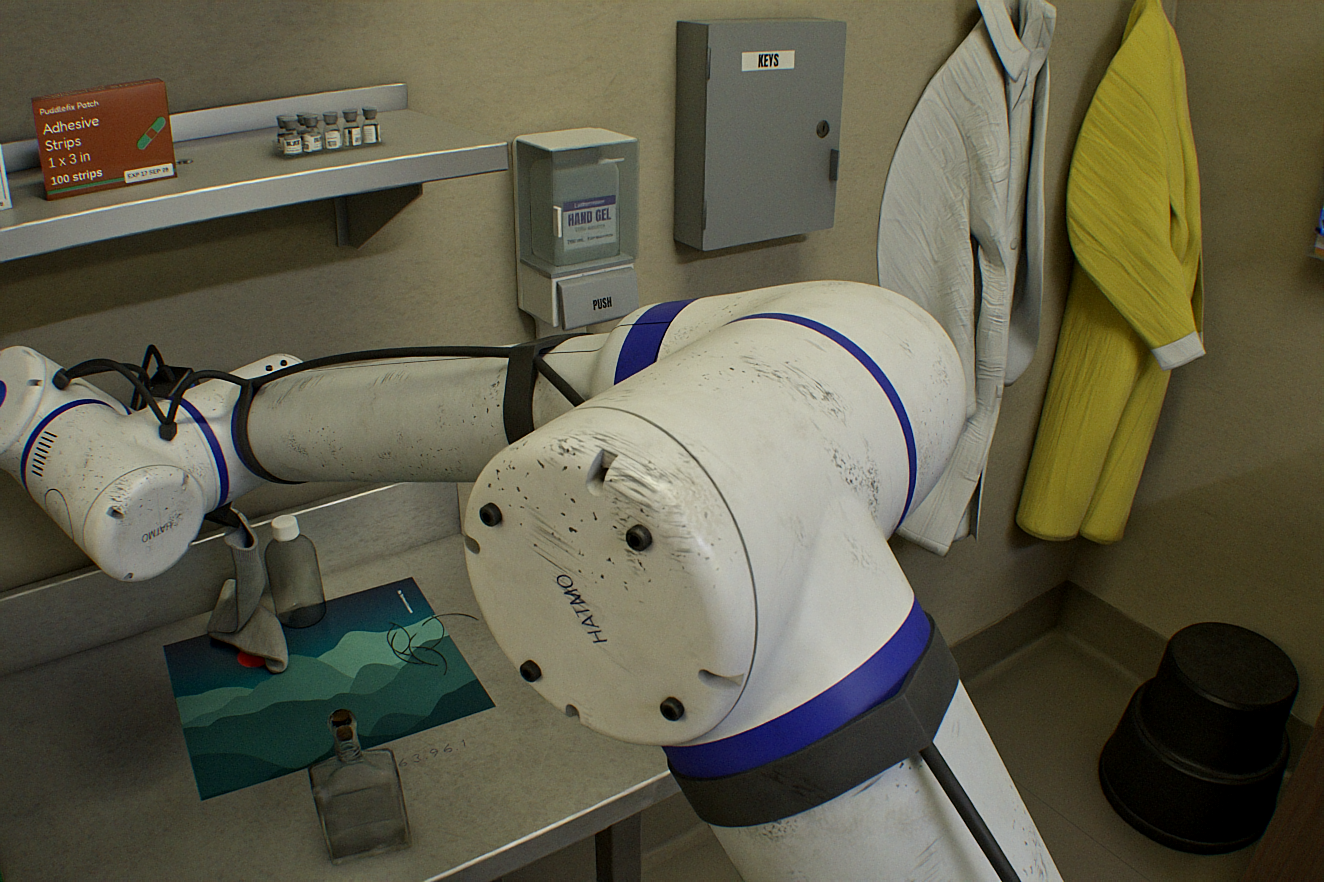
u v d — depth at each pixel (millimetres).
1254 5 1778
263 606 1218
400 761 1008
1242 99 1862
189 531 767
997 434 2109
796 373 389
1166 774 1933
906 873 356
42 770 957
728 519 324
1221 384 2077
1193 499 2204
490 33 1169
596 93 1282
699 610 319
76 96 772
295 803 948
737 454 342
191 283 1084
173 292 1076
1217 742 1873
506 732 1051
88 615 1123
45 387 754
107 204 771
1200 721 1883
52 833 884
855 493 380
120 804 927
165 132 827
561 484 332
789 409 371
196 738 1018
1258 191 1890
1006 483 2206
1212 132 1939
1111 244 1846
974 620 2363
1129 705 2092
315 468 738
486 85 1194
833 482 369
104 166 808
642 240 1413
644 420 344
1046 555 2451
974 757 376
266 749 1011
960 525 1953
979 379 1786
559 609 357
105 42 931
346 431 690
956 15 1583
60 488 716
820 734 352
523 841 924
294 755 1006
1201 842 1922
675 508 315
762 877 379
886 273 1719
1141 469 2118
